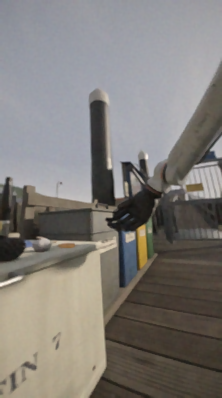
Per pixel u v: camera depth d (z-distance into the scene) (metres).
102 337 0.446
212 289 0.919
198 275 1.166
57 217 0.775
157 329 0.597
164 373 0.406
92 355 0.391
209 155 2.832
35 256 0.327
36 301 0.282
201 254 1.834
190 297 0.840
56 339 0.303
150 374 0.405
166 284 1.032
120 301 0.796
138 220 0.495
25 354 0.242
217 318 0.643
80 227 0.703
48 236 0.785
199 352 0.472
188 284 1.013
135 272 1.156
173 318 0.663
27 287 0.272
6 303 0.235
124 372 0.416
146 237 1.657
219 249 2.060
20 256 0.332
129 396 0.346
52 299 0.315
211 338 0.530
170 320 0.651
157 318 0.670
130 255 1.100
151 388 0.364
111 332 0.591
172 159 0.330
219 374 0.390
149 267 1.431
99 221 0.755
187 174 0.353
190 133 0.274
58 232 0.758
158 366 0.430
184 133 0.283
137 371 0.417
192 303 0.777
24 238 0.795
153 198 0.401
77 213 0.722
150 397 0.343
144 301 0.824
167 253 1.986
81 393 0.328
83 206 1.314
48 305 0.303
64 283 0.353
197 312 0.696
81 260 0.424
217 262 1.474
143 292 0.931
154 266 1.454
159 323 0.634
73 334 0.347
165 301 0.812
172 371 0.411
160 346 0.509
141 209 0.447
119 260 0.982
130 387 0.370
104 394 0.353
